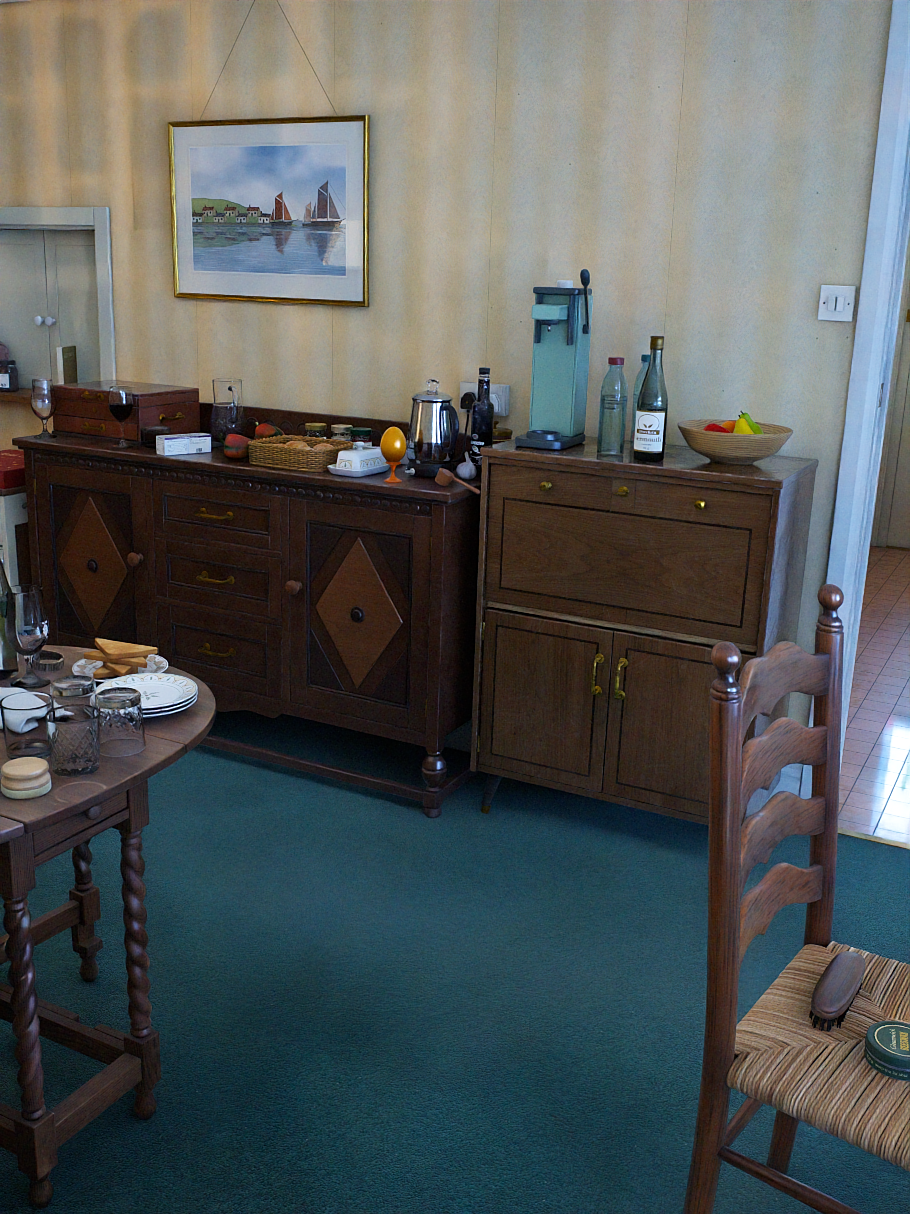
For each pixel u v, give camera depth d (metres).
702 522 2.899
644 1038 2.425
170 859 3.083
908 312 6.591
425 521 3.157
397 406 3.683
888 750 3.952
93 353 4.332
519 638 3.206
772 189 3.032
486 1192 2.004
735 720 1.505
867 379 3.015
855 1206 1.995
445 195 3.449
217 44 3.682
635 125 3.154
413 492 3.124
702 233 3.139
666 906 2.935
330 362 3.758
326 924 2.806
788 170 3.004
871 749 3.956
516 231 3.375
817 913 1.906
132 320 4.084
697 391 3.242
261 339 3.858
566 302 3.094
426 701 3.281
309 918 2.829
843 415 3.080
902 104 2.835
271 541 3.407
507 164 3.341
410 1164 2.061
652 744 3.097
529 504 3.101
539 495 3.083
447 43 3.340
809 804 1.831
